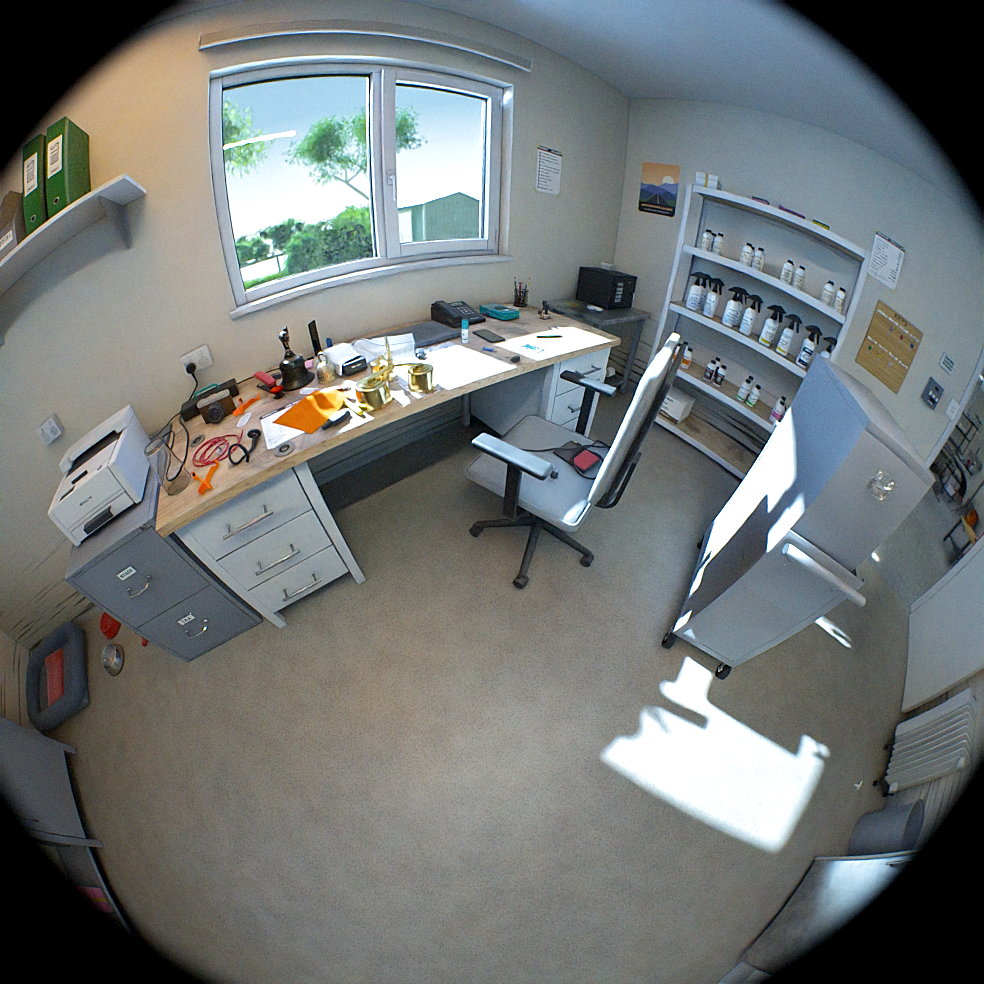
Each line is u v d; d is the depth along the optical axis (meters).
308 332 1.159
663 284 1.814
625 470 0.742
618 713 0.895
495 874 0.494
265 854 0.417
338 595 1.219
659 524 1.506
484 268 1.487
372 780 0.724
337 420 0.793
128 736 0.527
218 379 0.998
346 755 0.776
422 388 0.902
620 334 2.338
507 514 1.002
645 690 0.945
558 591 1.262
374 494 1.626
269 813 0.550
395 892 0.417
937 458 2.265
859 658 0.761
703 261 1.480
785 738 0.653
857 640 0.838
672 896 0.310
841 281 0.781
